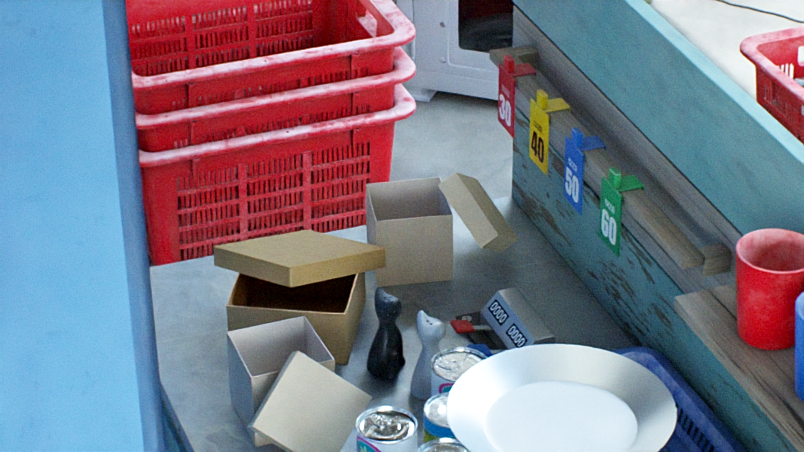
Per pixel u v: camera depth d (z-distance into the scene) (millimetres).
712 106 2306
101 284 1459
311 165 4354
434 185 2816
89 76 1375
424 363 2527
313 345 2511
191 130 4108
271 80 4126
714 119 2308
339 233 2881
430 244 2744
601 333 2667
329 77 4173
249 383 2430
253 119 4155
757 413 2343
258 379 2419
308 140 4224
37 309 1462
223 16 4436
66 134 1395
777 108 4462
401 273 2759
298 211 4314
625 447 2085
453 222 2904
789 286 2055
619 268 2644
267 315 2584
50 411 1508
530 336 2577
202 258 2828
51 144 1399
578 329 2675
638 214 2400
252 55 4499
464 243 2857
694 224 2409
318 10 4509
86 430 1526
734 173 2287
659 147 2460
